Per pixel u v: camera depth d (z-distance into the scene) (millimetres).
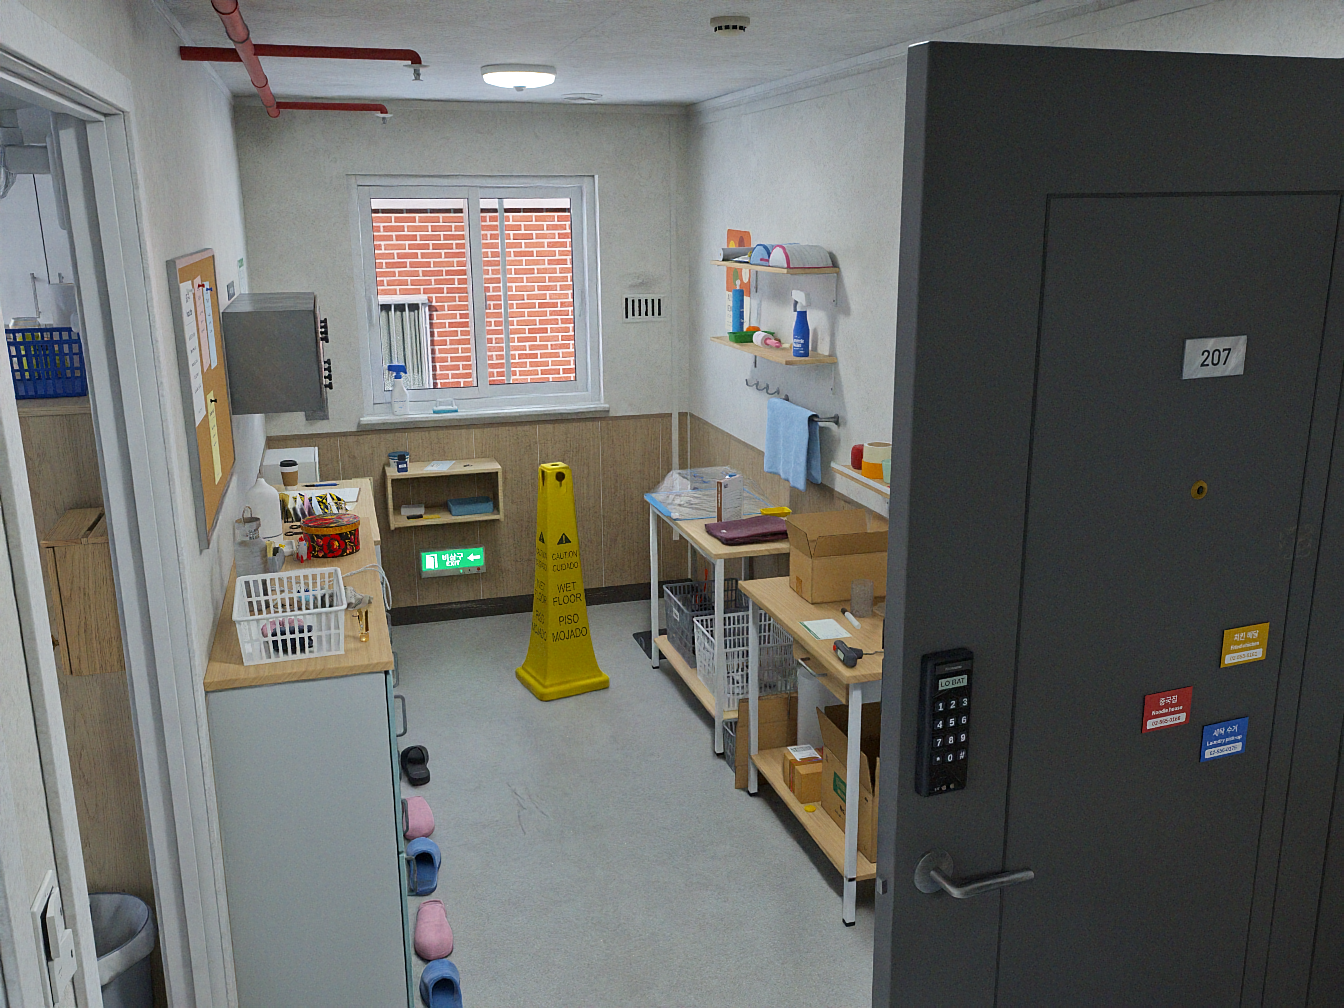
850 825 3090
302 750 2462
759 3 2699
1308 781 1885
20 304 4450
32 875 1083
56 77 1471
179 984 2340
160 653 2167
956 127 1371
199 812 2270
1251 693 1788
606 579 5743
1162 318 1555
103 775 2527
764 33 3157
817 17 2905
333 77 4119
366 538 3389
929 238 1391
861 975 2967
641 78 4198
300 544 3153
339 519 3245
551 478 4538
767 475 4691
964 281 1423
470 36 3170
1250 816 1850
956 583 1523
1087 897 1750
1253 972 1939
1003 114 1391
